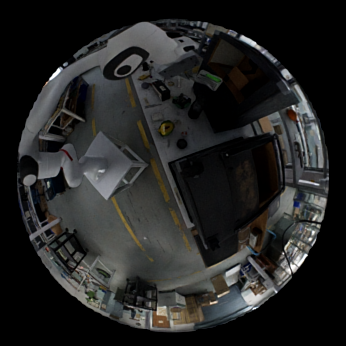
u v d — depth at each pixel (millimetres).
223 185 345
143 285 1451
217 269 1738
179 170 331
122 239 1491
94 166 538
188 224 680
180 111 611
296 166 323
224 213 356
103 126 1309
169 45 77
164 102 598
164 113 606
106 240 1477
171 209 1490
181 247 1569
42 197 1109
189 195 340
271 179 454
